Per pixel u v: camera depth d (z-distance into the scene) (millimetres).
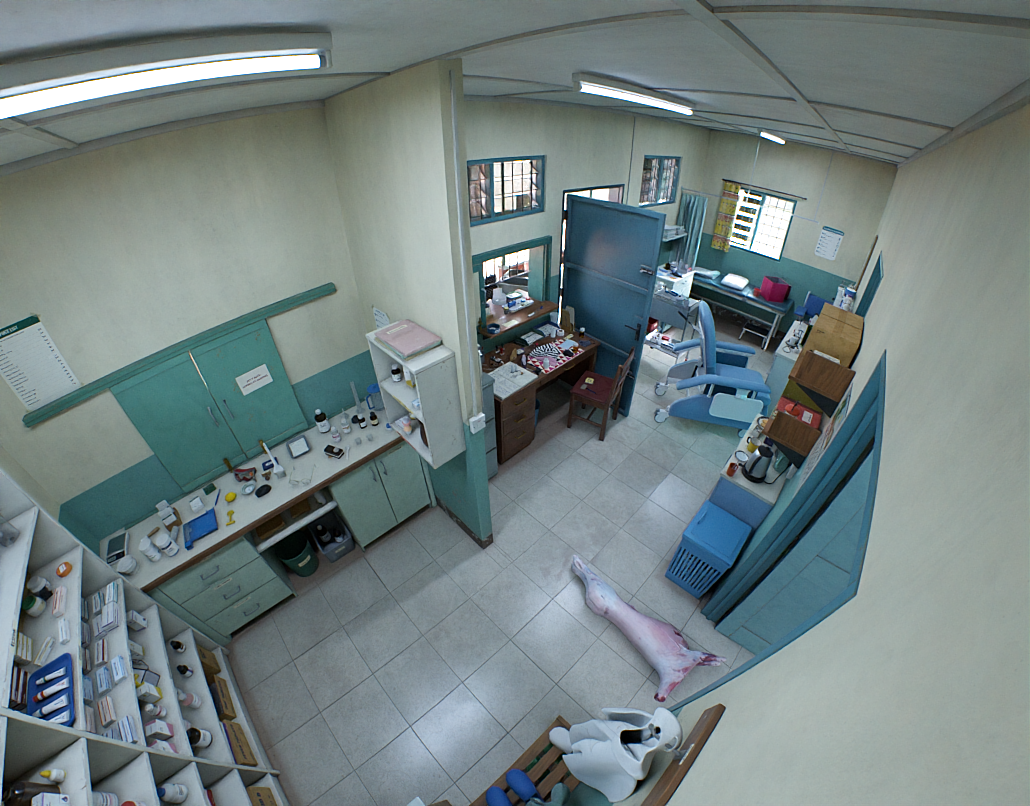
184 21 396
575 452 3549
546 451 3566
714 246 5396
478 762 1655
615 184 3698
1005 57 314
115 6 286
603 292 3499
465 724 1818
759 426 2539
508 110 2437
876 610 355
